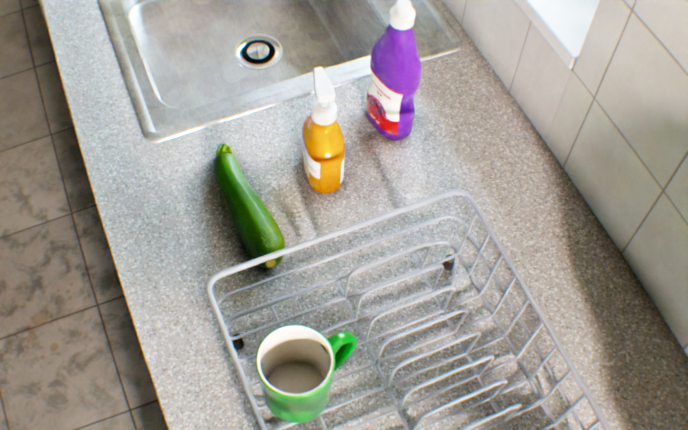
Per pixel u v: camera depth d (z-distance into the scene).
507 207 1.023
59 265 1.980
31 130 2.217
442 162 1.059
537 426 0.864
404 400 0.812
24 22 2.463
